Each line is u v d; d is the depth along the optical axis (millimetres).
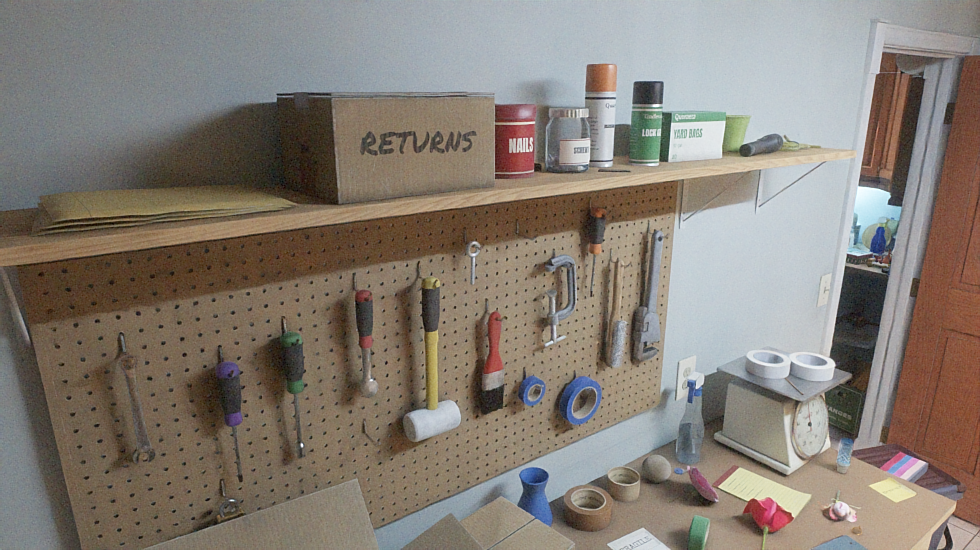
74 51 783
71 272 817
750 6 1577
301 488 1100
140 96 838
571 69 1275
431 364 1154
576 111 1079
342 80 998
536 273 1317
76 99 796
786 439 1629
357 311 1044
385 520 1229
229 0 874
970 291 2589
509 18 1158
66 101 790
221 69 889
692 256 1676
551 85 1254
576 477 1600
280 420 1046
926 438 2815
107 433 889
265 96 934
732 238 1772
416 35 1055
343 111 778
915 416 2832
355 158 802
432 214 1130
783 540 1412
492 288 1254
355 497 1083
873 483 1615
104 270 839
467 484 1340
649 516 1496
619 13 1318
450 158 893
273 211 762
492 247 1230
